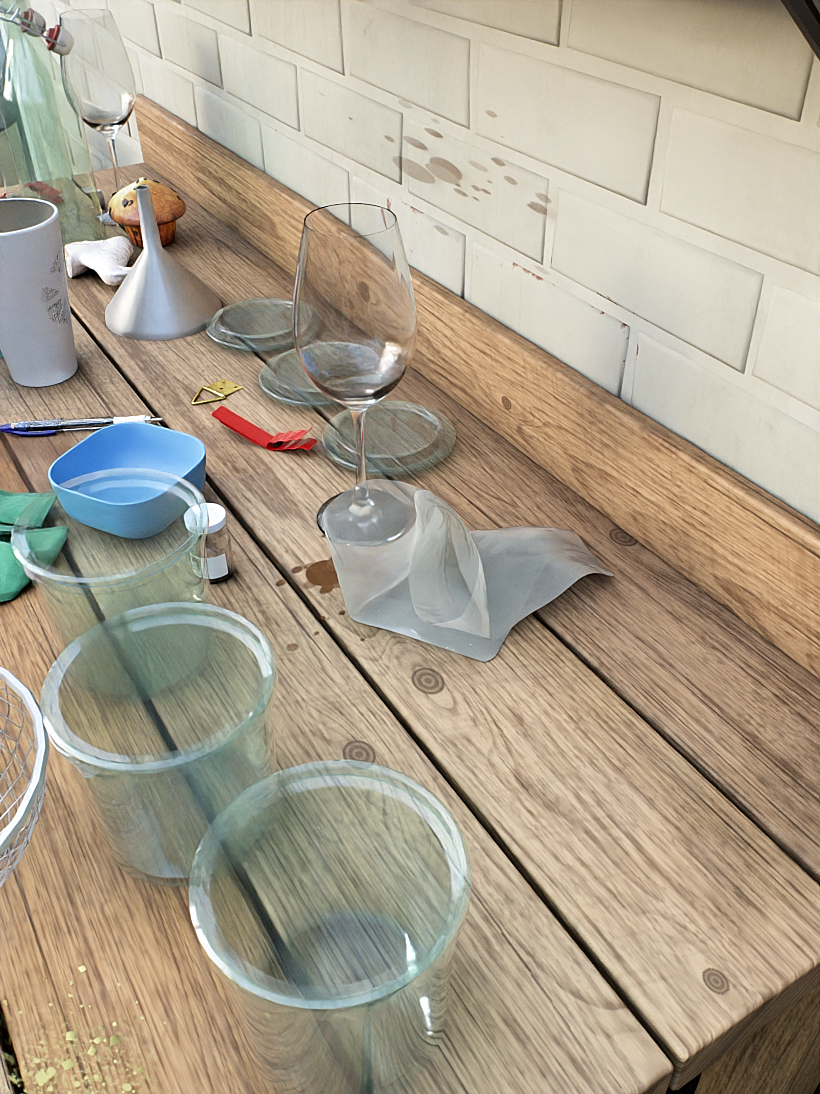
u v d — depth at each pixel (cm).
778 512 59.2
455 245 82.9
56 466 72.5
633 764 55.7
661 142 60.1
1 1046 44.0
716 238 58.9
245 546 71.8
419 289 86.4
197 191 126.7
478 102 73.8
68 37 102.7
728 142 55.5
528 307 76.9
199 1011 44.9
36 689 60.8
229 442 82.9
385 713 58.9
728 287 59.0
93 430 84.6
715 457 64.7
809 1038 64.9
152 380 91.4
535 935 47.7
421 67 78.7
